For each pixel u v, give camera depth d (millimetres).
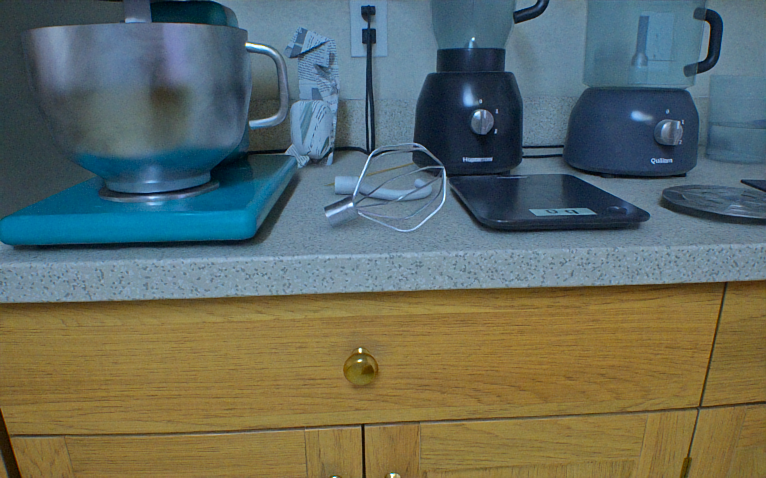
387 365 530
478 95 729
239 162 698
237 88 488
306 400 536
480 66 742
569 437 572
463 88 731
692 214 572
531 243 480
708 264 478
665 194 604
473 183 650
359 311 509
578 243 479
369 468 567
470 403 550
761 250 478
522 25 1004
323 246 474
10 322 489
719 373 559
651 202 624
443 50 757
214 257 449
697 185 649
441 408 550
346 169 846
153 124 441
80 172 716
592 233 508
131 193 506
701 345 547
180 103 444
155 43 418
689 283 523
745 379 565
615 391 557
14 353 499
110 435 538
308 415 542
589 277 475
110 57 409
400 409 547
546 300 518
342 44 993
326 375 528
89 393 517
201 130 468
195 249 469
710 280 484
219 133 487
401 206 614
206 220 452
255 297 497
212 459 551
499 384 545
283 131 1016
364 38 961
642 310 529
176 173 492
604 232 511
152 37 415
